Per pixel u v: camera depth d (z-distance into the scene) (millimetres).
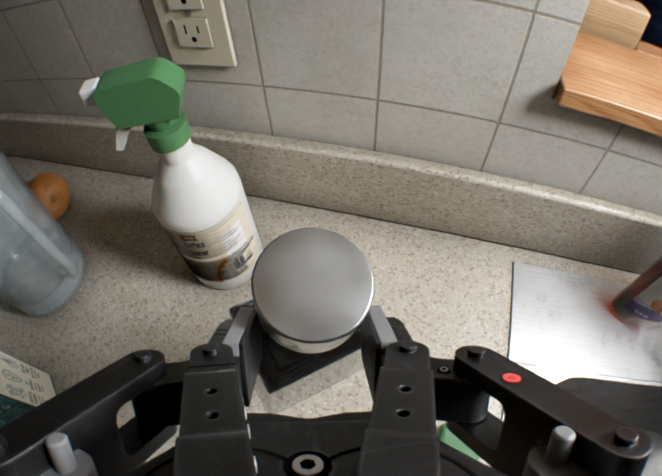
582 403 73
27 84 419
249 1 281
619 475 55
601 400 395
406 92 324
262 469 61
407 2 254
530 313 396
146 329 402
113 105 241
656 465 436
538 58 259
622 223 355
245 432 60
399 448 56
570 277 416
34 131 488
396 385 79
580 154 320
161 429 96
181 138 279
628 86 268
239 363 113
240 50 325
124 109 246
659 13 2944
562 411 72
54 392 355
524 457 77
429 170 380
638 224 348
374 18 272
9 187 324
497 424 99
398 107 340
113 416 79
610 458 56
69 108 446
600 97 257
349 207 462
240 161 440
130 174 527
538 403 76
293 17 287
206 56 332
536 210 380
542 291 409
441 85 308
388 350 107
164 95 242
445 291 418
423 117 341
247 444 56
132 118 253
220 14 291
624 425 63
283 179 449
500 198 382
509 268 429
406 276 429
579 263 429
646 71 284
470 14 248
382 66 308
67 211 496
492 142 342
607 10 287
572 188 357
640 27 285
